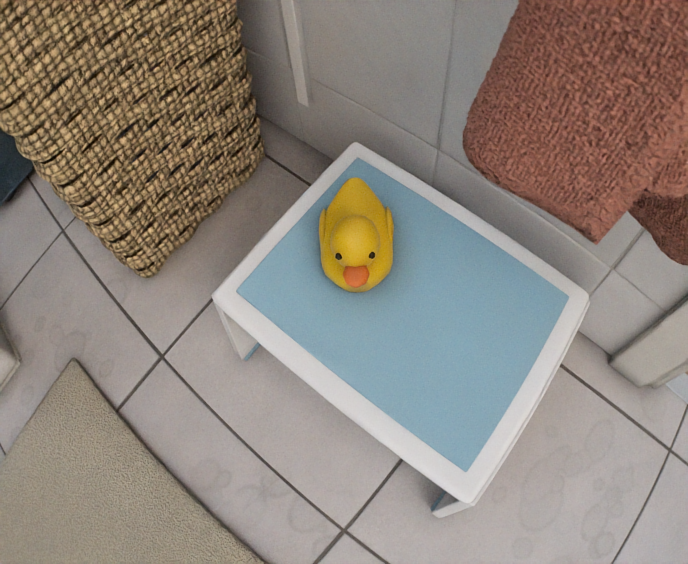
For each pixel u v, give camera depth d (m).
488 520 0.445
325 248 0.392
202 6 0.394
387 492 0.467
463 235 0.427
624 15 0.118
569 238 0.435
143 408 0.516
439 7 0.340
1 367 0.514
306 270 0.419
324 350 0.386
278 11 0.480
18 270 0.614
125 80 0.376
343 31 0.441
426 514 0.453
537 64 0.157
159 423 0.508
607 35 0.128
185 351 0.548
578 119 0.162
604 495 0.441
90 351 0.551
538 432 0.484
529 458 0.472
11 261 0.623
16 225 0.656
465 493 0.330
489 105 0.193
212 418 0.510
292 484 0.475
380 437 0.356
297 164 0.664
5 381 0.526
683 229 0.213
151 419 0.510
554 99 0.162
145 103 0.415
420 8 0.354
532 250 0.493
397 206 0.444
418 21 0.368
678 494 0.424
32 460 0.469
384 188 0.454
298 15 0.457
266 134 0.694
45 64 0.287
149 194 0.501
